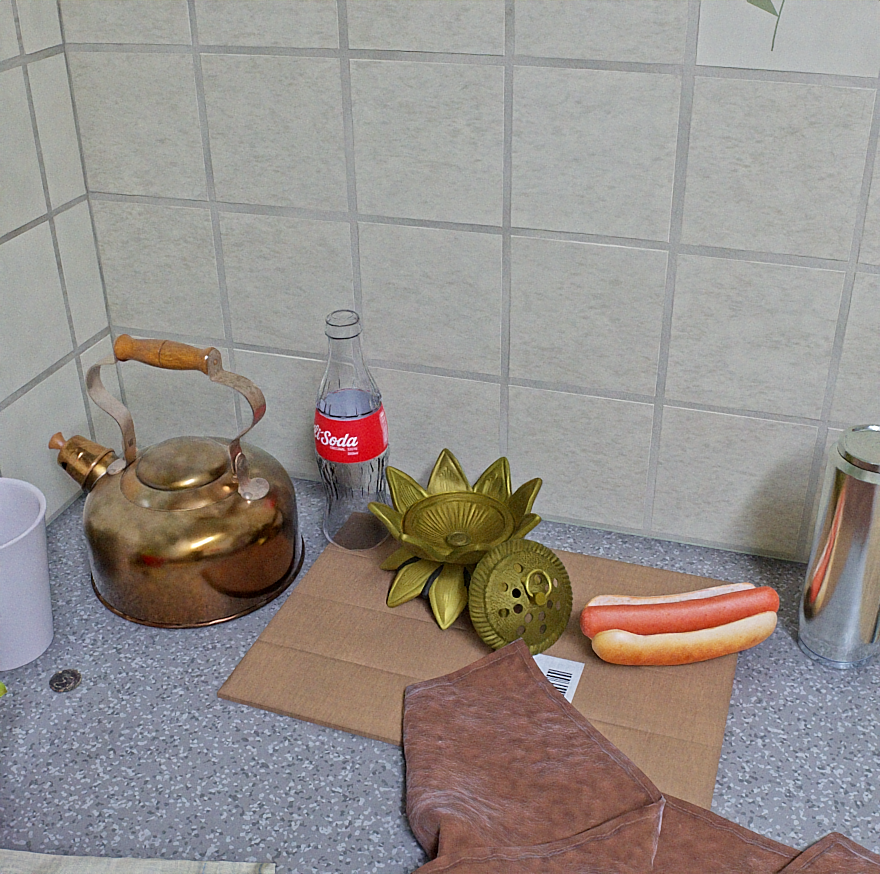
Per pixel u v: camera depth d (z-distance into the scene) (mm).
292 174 733
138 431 893
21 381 752
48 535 792
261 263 775
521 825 543
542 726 606
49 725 620
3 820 557
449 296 740
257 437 855
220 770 590
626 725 611
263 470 734
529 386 755
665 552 764
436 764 572
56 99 741
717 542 767
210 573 682
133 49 725
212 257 786
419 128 688
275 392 827
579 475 776
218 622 699
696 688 637
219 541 680
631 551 766
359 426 711
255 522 695
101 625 701
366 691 639
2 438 741
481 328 744
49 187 750
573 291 709
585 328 719
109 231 804
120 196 786
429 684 634
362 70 681
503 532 700
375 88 684
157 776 586
